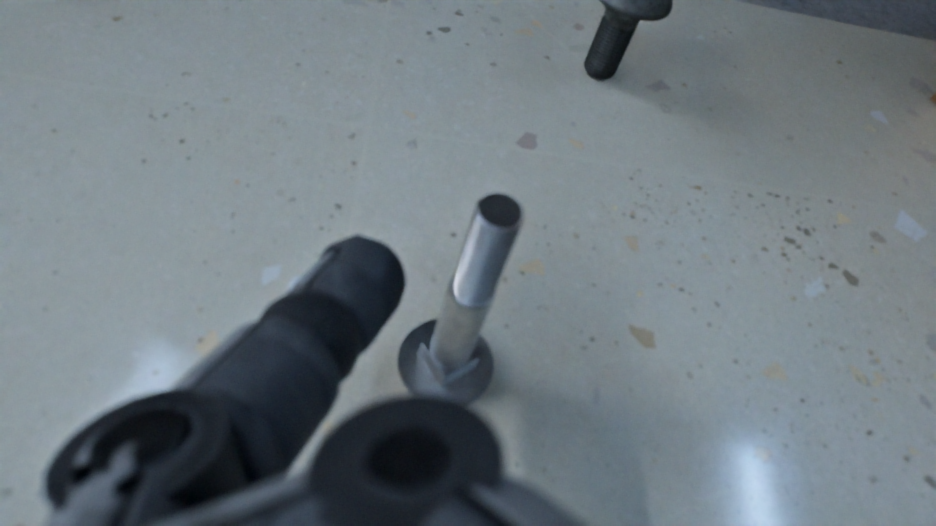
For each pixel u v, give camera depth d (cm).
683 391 16.7
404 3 25.2
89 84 19.0
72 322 14.4
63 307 14.6
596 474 14.8
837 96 27.8
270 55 21.6
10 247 15.2
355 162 19.3
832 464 16.3
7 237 15.4
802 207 22.5
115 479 6.4
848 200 23.3
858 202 23.4
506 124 21.9
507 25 25.7
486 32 25.1
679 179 22.0
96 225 16.1
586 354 16.8
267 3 23.3
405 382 14.7
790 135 25.2
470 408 5.7
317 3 24.0
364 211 18.2
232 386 7.9
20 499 12.1
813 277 20.4
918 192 24.6
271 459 7.8
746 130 24.7
